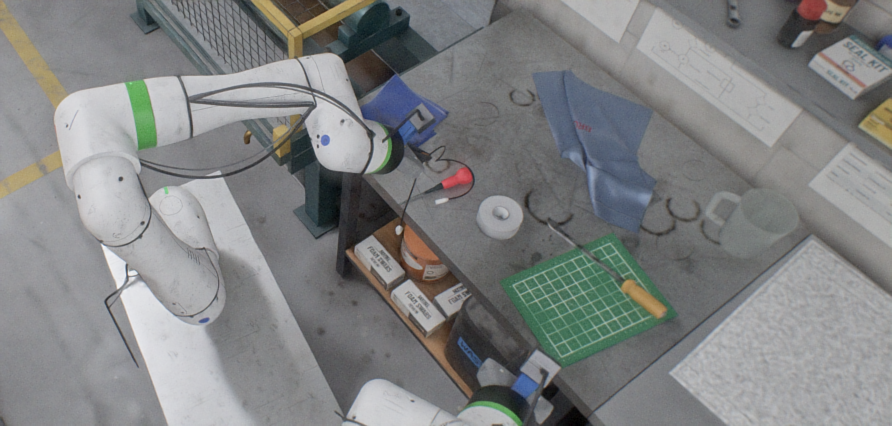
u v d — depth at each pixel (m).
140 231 1.268
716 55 1.761
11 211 2.890
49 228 2.841
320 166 2.467
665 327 1.646
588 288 1.701
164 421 2.422
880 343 1.604
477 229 1.799
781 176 1.777
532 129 1.957
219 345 1.735
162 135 1.359
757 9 1.514
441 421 1.052
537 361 1.134
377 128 1.451
